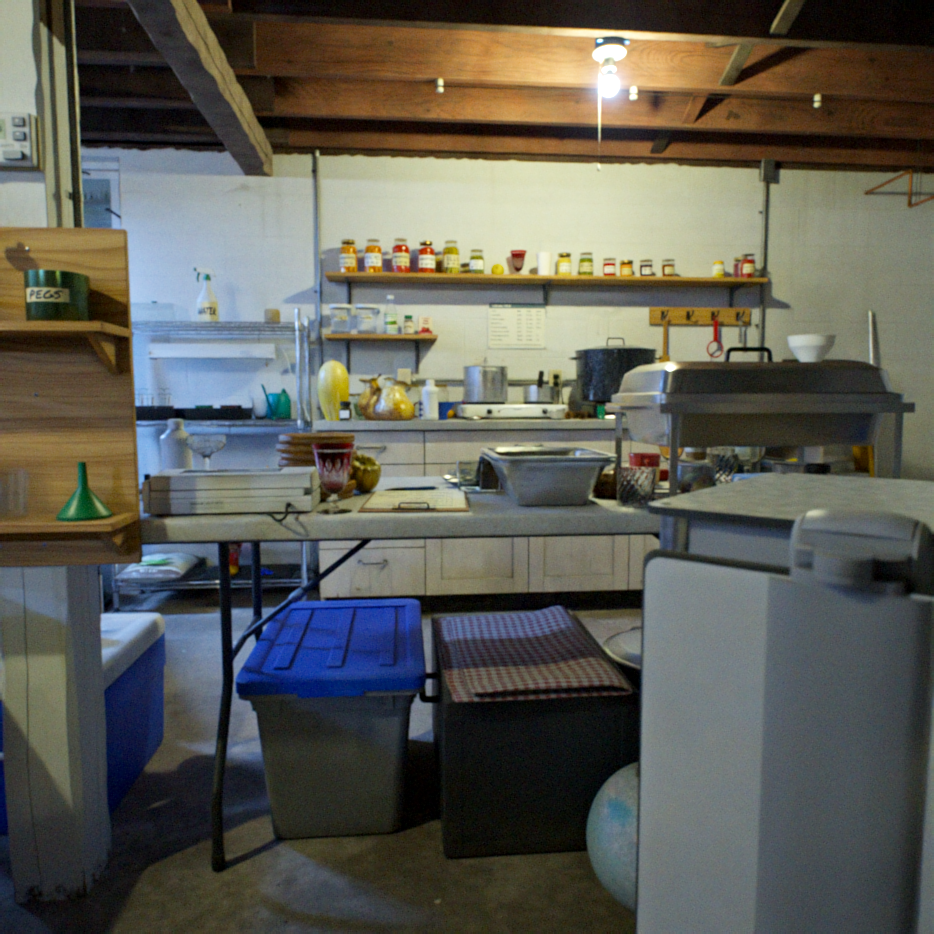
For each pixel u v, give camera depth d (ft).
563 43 9.336
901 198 12.790
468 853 5.012
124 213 11.593
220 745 5.002
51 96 4.285
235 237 11.790
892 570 1.784
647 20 8.111
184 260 11.748
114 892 4.681
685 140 12.249
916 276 12.950
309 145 11.689
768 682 1.936
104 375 4.283
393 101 10.474
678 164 12.420
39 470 4.298
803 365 5.020
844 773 1.804
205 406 11.070
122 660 5.666
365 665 5.255
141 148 11.583
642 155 12.206
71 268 4.209
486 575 10.740
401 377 12.074
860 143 12.541
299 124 11.641
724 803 2.072
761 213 12.514
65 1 4.302
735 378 4.910
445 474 10.514
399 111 10.495
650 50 9.448
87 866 4.659
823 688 1.822
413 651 5.474
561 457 4.788
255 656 5.371
